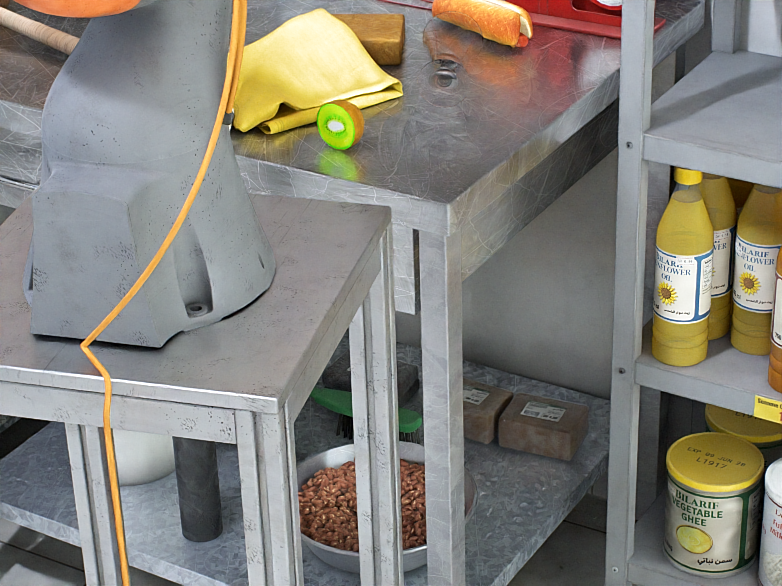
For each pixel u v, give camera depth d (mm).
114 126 1683
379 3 2559
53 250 1690
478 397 2807
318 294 1796
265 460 1670
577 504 2996
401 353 3027
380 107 2252
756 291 2420
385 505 2090
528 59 2369
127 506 2681
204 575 2537
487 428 2774
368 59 2316
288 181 2123
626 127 2315
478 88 2294
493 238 2271
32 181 2387
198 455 2534
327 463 2664
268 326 1746
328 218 1935
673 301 2403
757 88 2420
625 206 2365
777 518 2476
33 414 1717
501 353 2992
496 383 2939
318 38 2339
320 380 2962
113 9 1631
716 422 2639
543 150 2197
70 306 1714
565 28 2449
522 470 2730
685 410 2853
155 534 2621
